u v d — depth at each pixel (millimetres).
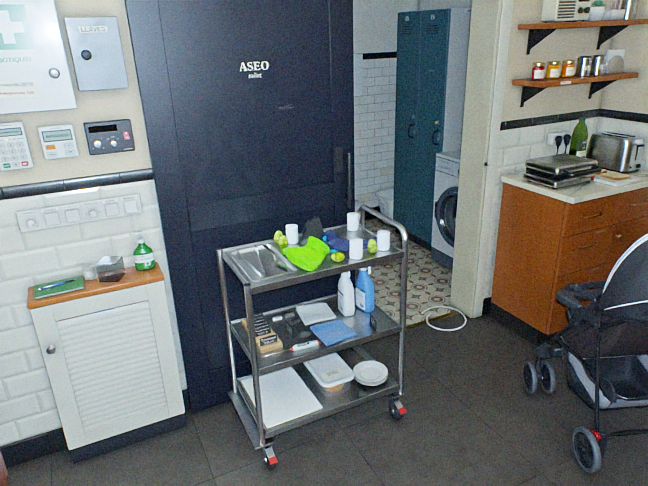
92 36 1794
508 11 2598
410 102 4027
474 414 2447
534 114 2915
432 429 2364
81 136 1946
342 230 2364
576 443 2177
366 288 2314
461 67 3640
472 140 2919
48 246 2025
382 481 2104
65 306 1974
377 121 4673
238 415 2297
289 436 2351
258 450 2279
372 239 2094
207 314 2369
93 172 2005
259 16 2038
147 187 2112
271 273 1963
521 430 2344
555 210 2649
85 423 2173
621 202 2755
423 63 3793
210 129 2098
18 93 1706
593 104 3096
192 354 2392
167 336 2201
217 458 2244
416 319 3252
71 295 1964
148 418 2292
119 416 2234
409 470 2151
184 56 1965
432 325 3182
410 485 2082
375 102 4599
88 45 1797
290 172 2317
